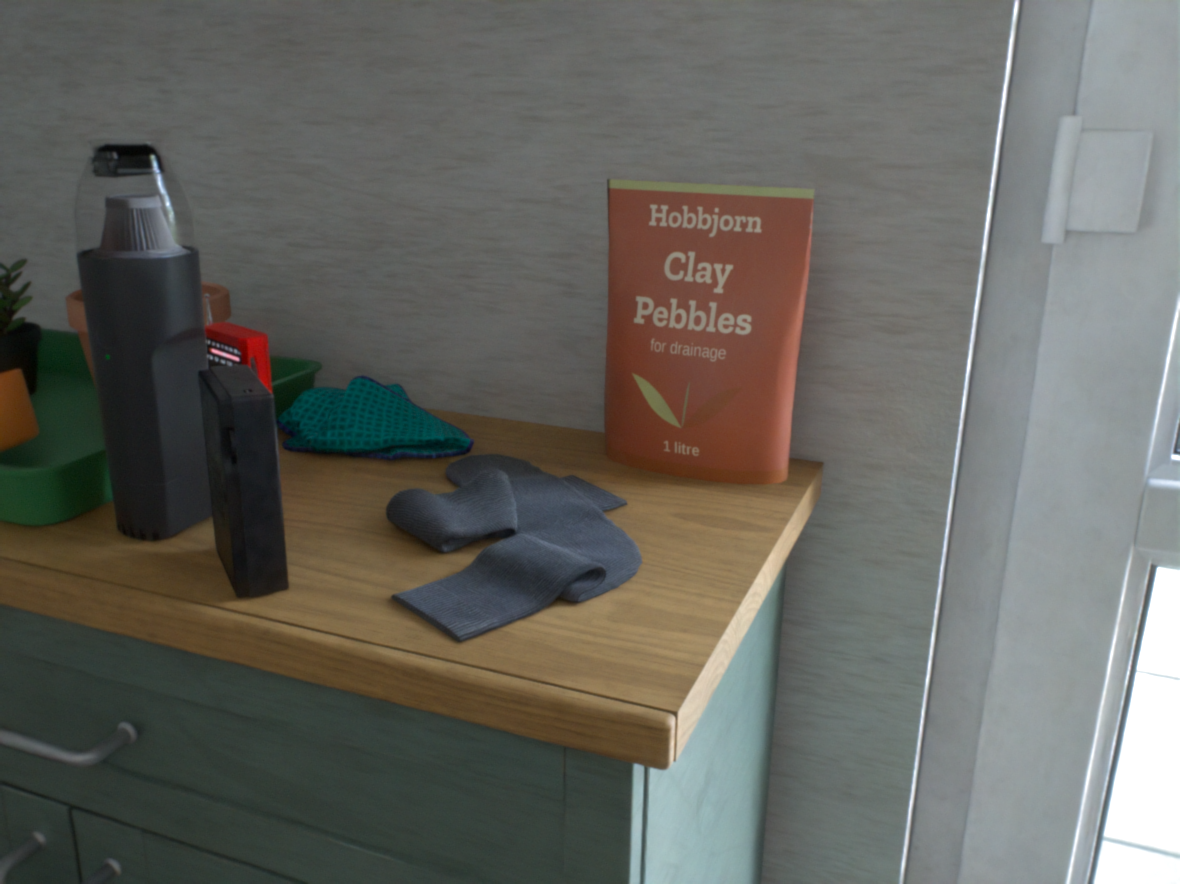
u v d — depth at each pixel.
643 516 0.737
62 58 1.030
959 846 1.085
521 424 0.940
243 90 0.963
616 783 0.529
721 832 0.756
